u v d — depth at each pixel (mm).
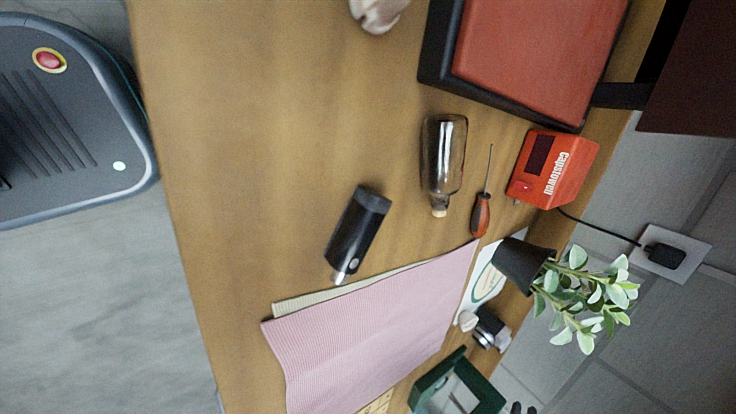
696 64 208
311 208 169
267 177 142
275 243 163
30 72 395
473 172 280
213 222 134
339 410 328
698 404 329
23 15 368
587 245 457
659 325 371
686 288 342
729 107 181
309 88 136
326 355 248
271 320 183
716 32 192
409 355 397
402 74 169
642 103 285
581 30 223
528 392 583
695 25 209
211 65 106
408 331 350
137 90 577
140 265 822
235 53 110
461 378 557
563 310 342
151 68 95
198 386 1177
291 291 189
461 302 449
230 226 141
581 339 329
